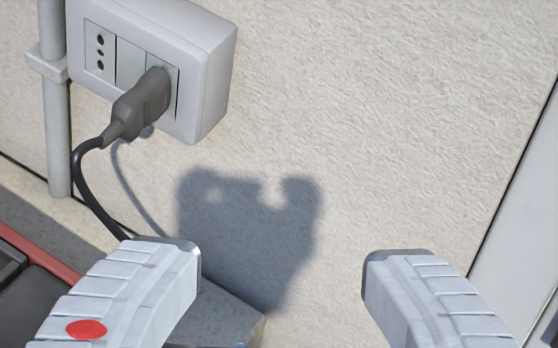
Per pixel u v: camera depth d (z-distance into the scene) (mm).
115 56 676
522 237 637
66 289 685
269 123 687
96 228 840
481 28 547
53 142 802
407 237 684
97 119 791
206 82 642
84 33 666
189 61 626
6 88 833
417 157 633
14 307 671
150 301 243
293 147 689
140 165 799
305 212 725
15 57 799
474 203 631
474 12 543
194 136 671
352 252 725
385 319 259
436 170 631
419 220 667
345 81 625
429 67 583
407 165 642
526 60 545
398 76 600
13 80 821
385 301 259
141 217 845
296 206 727
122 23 638
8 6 762
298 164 697
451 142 610
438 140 614
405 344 242
